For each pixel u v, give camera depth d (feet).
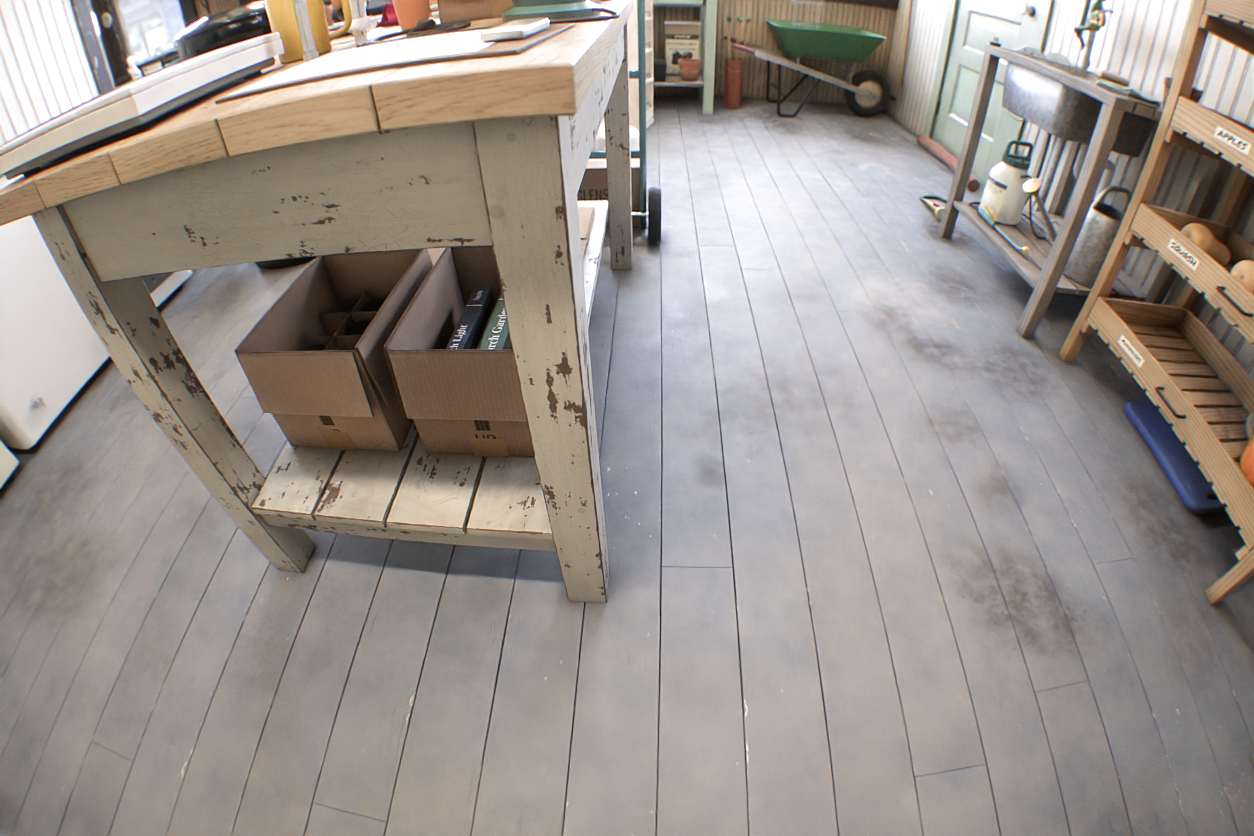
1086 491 3.368
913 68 9.896
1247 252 3.014
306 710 2.486
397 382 2.537
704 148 8.949
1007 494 3.423
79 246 1.510
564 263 1.550
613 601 3.034
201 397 2.297
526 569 3.200
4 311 3.404
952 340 4.778
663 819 2.147
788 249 6.099
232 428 4.145
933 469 3.642
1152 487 3.314
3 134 4.032
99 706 2.271
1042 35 5.614
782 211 6.911
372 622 2.914
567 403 1.936
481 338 2.944
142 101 1.159
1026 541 3.121
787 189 7.512
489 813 2.165
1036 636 2.625
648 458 3.835
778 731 2.434
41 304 3.870
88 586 2.898
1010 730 2.252
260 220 1.487
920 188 7.767
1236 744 1.760
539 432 2.048
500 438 2.822
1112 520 3.148
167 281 5.781
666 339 4.850
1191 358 3.680
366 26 2.176
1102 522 3.148
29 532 3.186
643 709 2.562
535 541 2.665
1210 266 2.630
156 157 1.169
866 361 4.565
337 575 3.142
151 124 1.279
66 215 1.423
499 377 2.487
